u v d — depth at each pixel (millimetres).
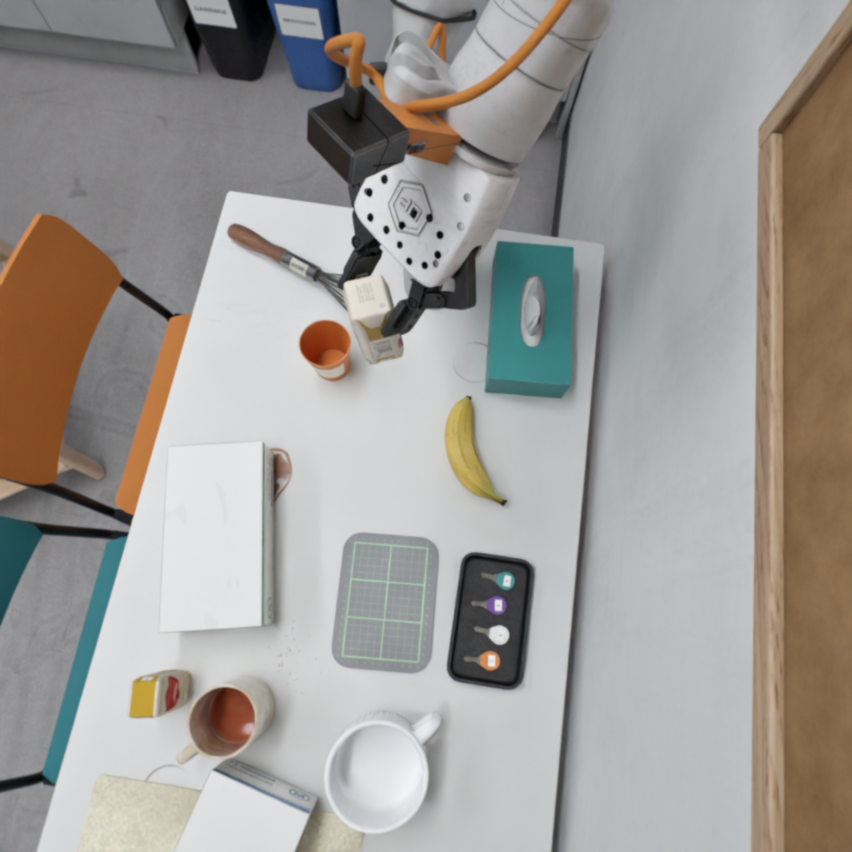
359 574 867
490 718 822
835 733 319
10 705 1493
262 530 816
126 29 1811
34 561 1585
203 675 831
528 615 844
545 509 899
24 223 1853
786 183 459
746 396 500
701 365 600
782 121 468
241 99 1990
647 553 667
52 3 1763
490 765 807
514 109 399
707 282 617
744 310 527
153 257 1829
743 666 442
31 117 1958
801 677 353
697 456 576
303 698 825
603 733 718
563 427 934
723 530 503
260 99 1991
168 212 1872
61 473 1649
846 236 375
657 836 537
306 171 1919
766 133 486
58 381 1037
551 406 942
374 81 408
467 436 896
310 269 959
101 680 827
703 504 548
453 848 780
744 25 624
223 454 842
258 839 715
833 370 367
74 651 1528
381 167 365
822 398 374
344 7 1592
